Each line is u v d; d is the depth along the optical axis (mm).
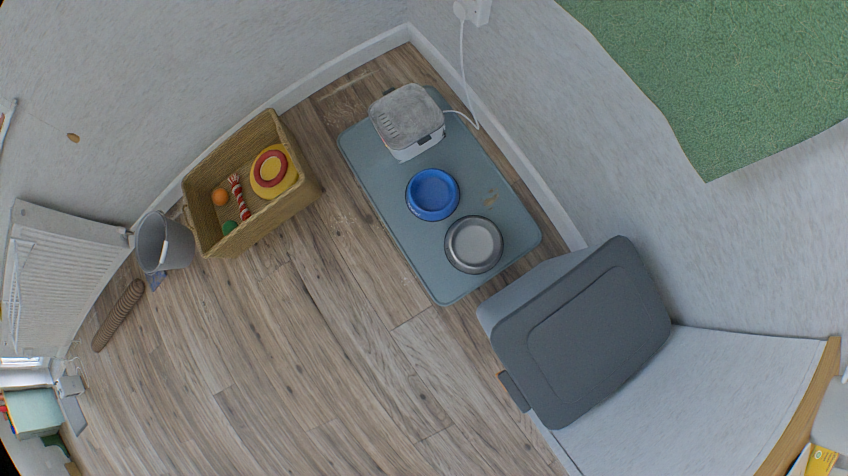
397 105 883
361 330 881
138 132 593
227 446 783
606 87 434
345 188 959
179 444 763
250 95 845
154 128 638
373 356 866
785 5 63
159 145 704
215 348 860
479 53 733
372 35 950
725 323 389
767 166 215
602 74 423
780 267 234
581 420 484
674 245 473
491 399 839
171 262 792
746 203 273
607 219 661
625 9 225
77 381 709
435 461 798
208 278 906
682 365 407
